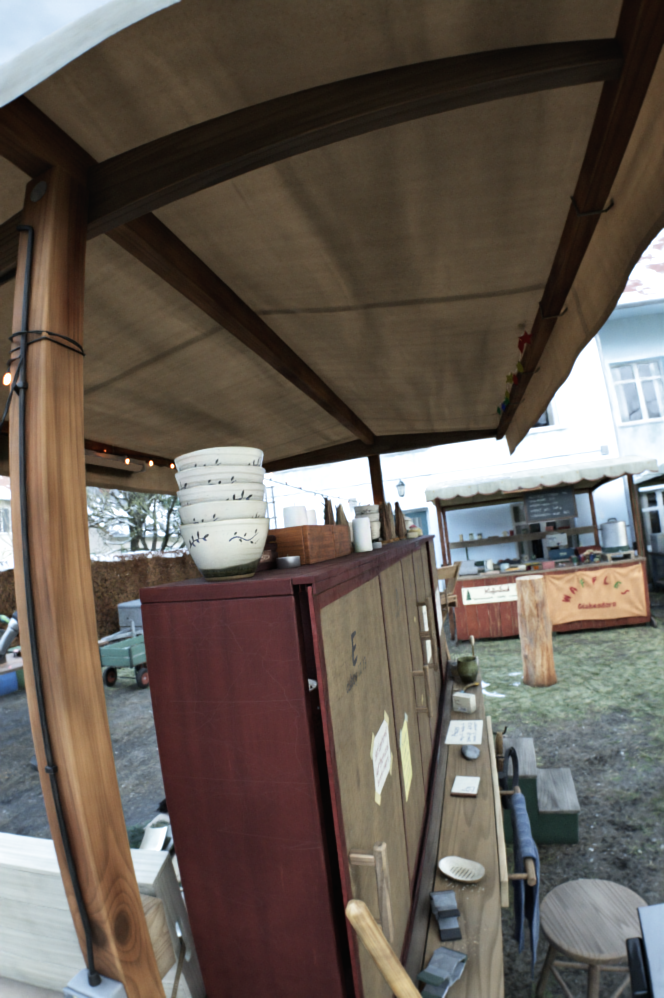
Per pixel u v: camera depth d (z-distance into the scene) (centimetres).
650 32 33.1
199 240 84.5
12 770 310.4
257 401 179.4
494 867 88.3
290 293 104.6
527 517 563.9
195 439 206.2
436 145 58.4
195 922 49.8
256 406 184.1
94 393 137.1
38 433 48.6
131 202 55.7
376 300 105.2
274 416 200.9
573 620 547.9
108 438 182.8
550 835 187.3
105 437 180.9
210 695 50.6
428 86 43.9
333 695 49.8
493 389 175.4
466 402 193.9
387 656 82.4
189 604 52.0
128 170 56.5
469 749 144.1
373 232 79.1
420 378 163.5
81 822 44.2
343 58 45.6
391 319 115.3
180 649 52.1
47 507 47.8
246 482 54.3
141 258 76.8
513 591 575.8
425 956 67.0
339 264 90.5
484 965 62.6
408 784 91.7
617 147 50.2
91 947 42.5
